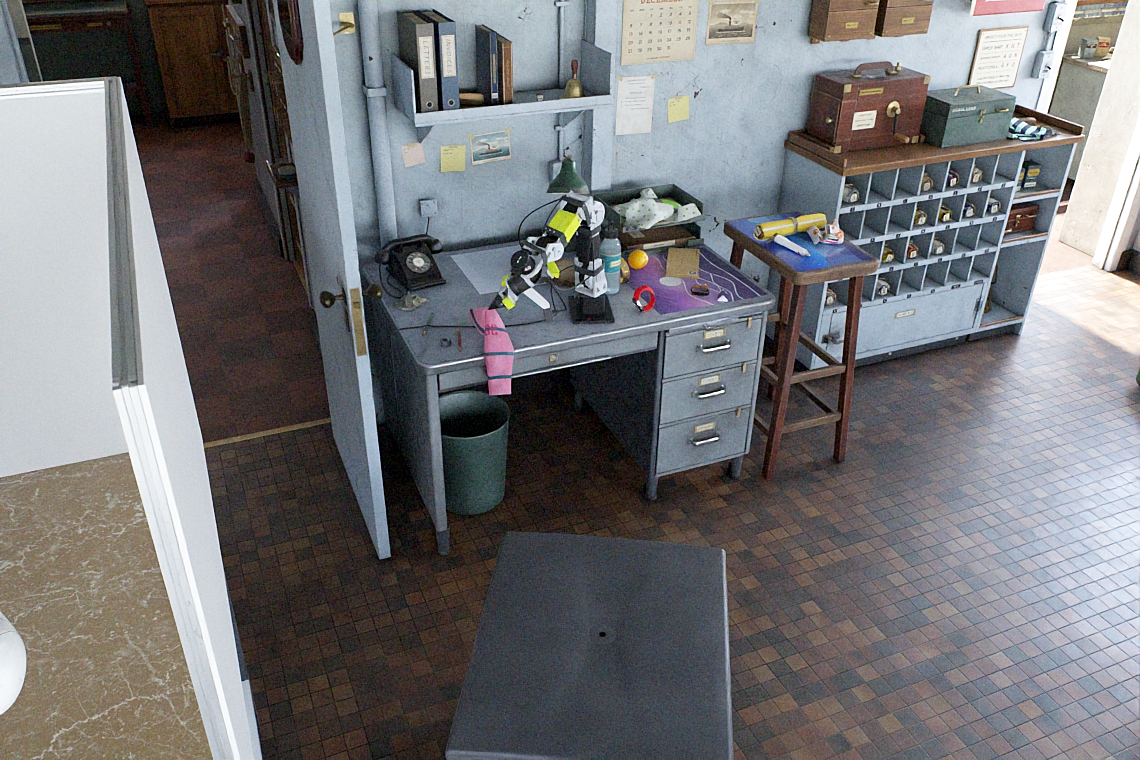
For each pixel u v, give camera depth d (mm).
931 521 3293
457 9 3111
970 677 2701
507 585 2193
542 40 3273
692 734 1842
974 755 2477
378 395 3696
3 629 875
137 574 1693
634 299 2973
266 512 3285
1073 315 4660
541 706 1893
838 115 3644
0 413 1866
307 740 2490
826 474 3518
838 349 4041
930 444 3693
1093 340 4441
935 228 3922
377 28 2977
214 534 1630
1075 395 4019
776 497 3396
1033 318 4626
